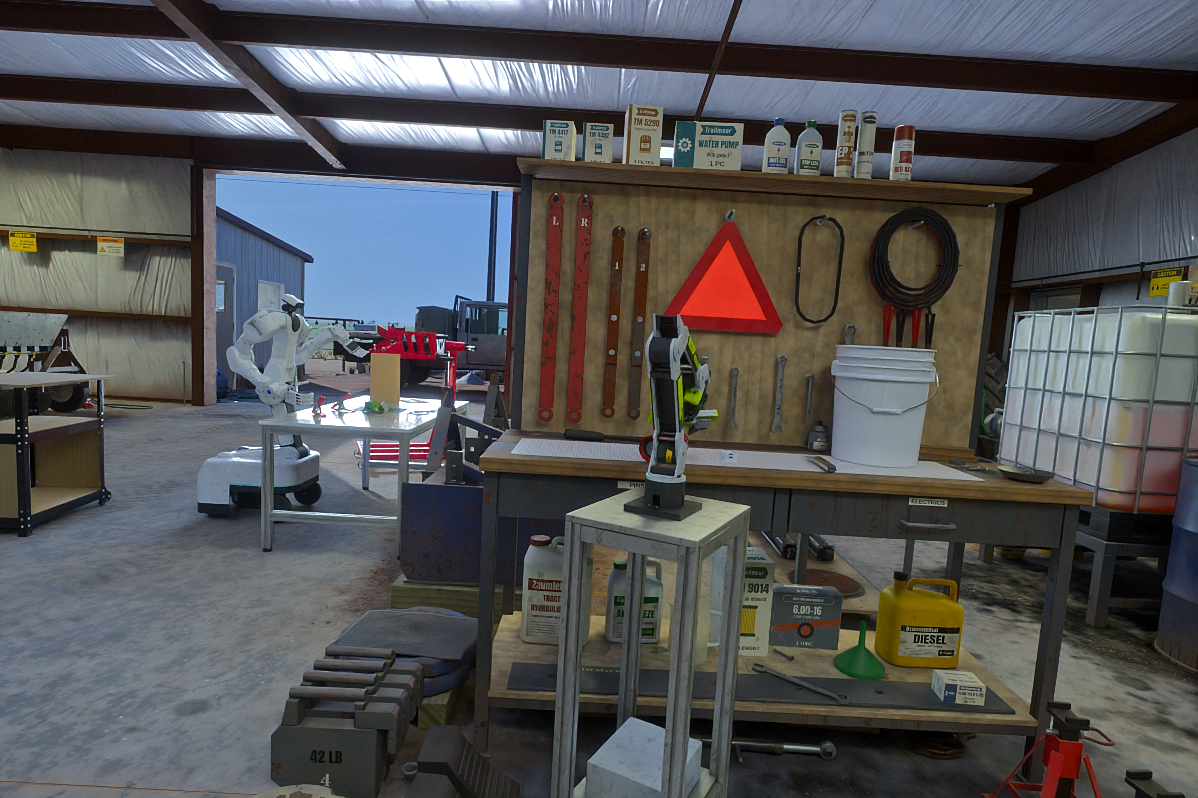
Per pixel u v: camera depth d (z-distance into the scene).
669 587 3.434
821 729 2.223
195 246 9.047
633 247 2.345
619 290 2.326
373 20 5.864
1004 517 1.910
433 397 12.295
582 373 2.349
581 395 2.357
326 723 1.758
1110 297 7.375
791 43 5.863
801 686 2.072
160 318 9.152
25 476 3.597
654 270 2.353
